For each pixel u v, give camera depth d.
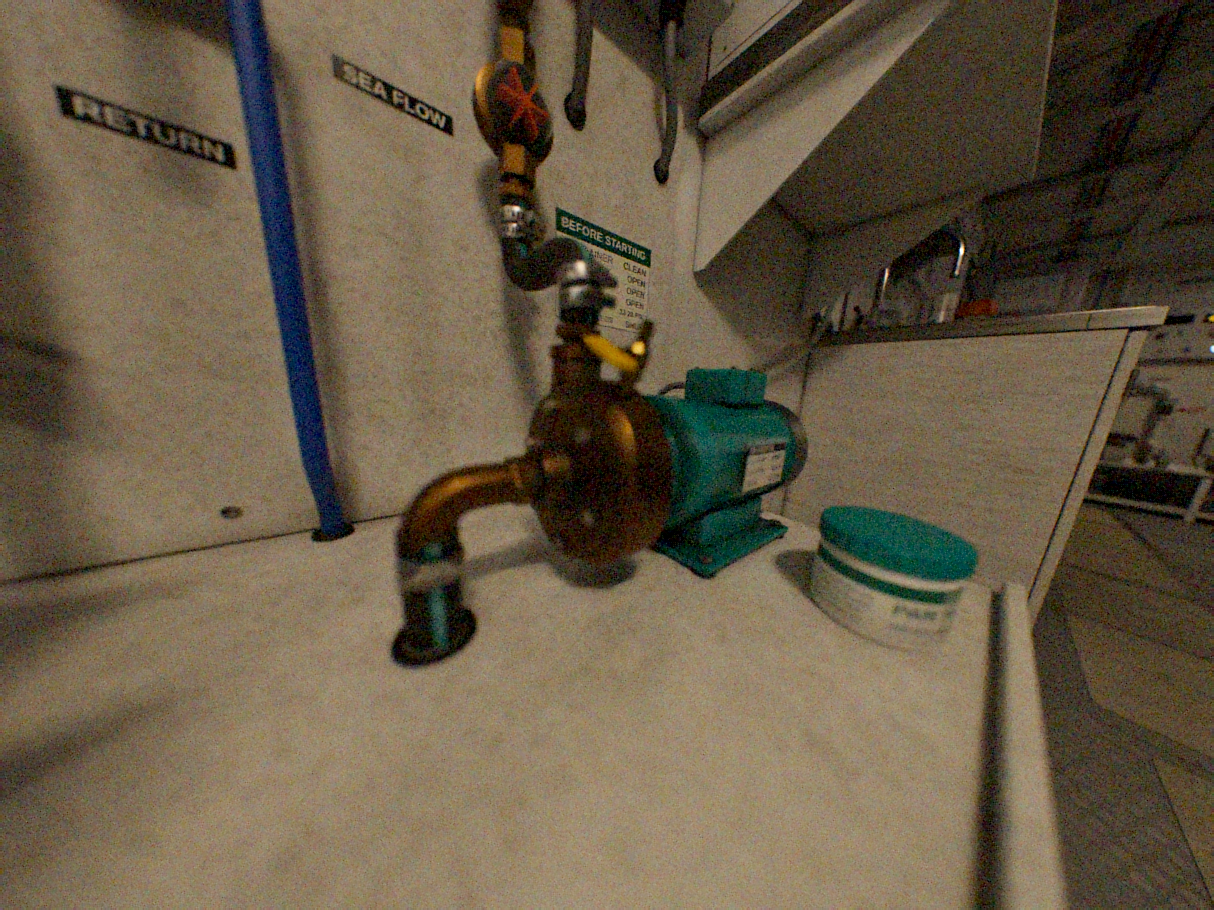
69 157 0.189
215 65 0.213
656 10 0.387
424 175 0.293
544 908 0.091
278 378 0.260
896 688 0.169
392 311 0.298
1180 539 1.911
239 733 0.130
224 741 0.127
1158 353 2.464
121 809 0.106
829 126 0.384
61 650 0.161
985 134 0.471
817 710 0.154
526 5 0.277
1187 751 0.681
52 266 0.192
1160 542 1.844
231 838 0.101
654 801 0.116
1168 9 0.906
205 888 0.091
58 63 0.181
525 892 0.094
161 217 0.212
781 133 0.426
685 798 0.118
